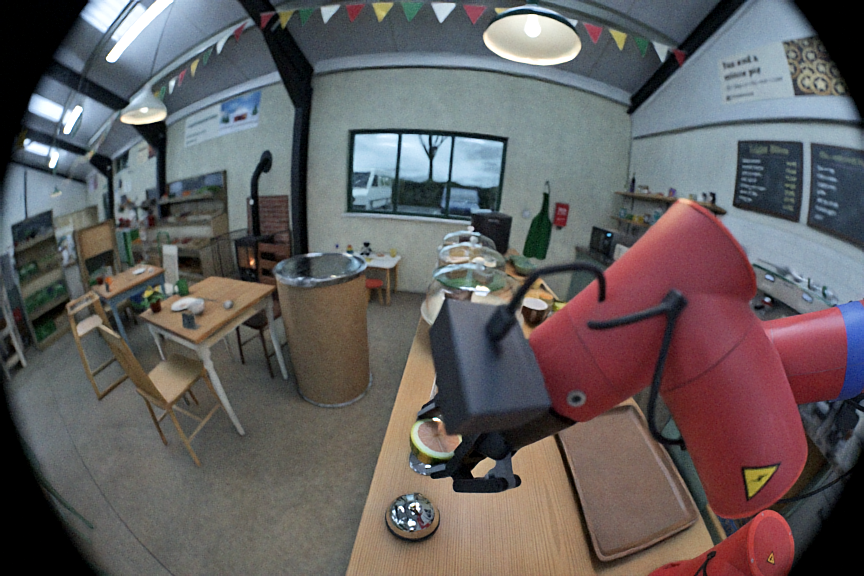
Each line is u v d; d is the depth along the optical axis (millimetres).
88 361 871
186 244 2751
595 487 334
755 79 517
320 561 619
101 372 900
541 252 3098
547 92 2435
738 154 969
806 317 62
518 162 2793
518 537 268
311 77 2487
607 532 244
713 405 72
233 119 2673
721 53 722
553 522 286
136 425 775
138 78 1244
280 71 1935
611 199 2825
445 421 115
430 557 239
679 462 954
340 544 724
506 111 2581
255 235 3003
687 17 786
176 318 925
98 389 753
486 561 234
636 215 2368
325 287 1247
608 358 117
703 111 1231
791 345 68
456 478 197
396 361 2080
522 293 108
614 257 2469
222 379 1487
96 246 1062
